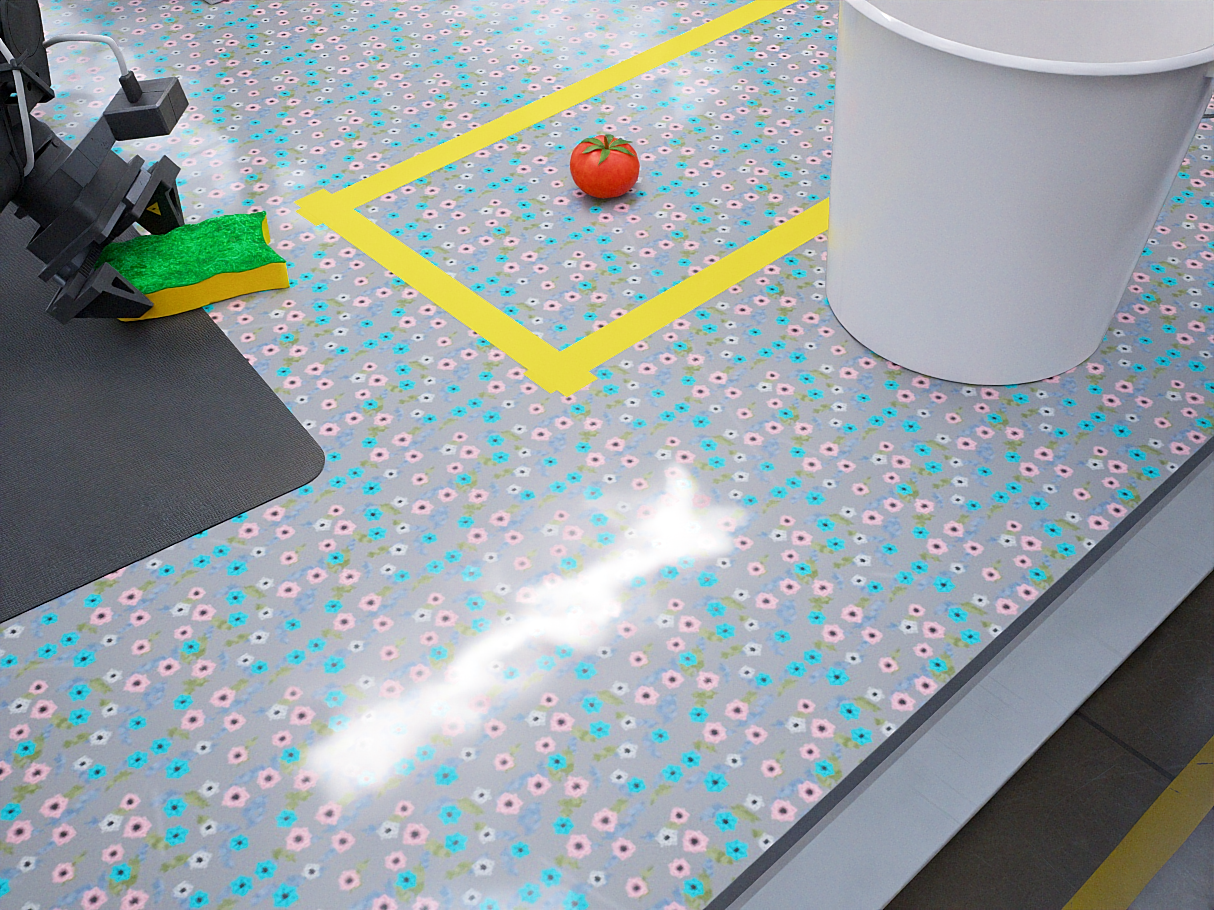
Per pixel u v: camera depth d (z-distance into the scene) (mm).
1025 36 1023
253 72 1300
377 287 1053
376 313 1029
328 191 1151
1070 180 839
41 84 922
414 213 1128
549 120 1240
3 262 1070
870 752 747
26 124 908
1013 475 907
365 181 1162
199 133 1217
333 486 894
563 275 1067
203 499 882
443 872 692
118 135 928
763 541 862
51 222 976
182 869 692
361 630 806
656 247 1095
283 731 754
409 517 874
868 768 760
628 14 1397
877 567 847
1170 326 1027
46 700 767
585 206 1138
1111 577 1532
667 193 1153
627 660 792
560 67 1313
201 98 1263
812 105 1264
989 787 1331
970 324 933
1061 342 952
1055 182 840
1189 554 1559
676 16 1395
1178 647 1762
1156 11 953
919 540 864
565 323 1022
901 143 866
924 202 881
